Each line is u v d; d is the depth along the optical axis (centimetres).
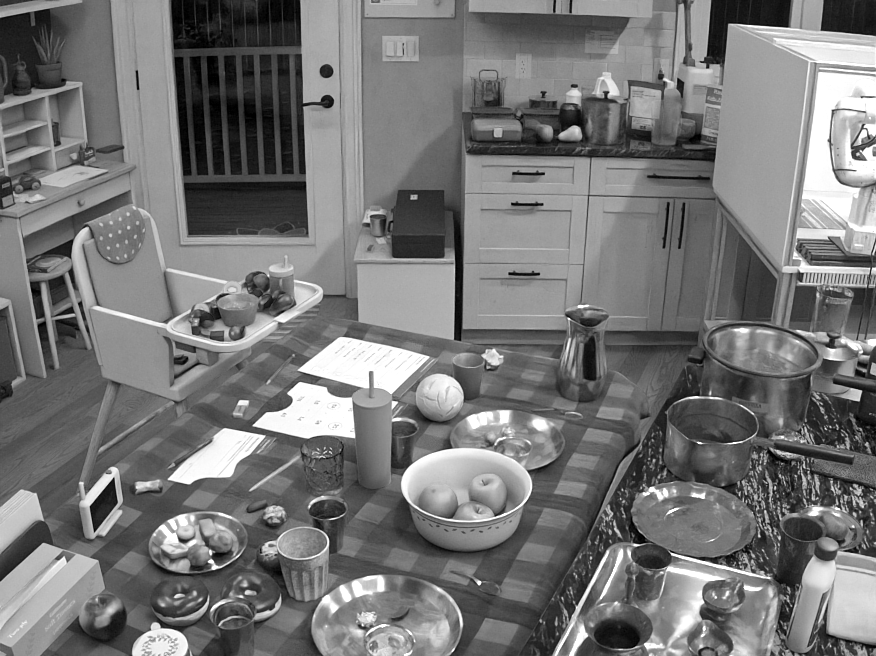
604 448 194.5
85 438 333.3
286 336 237.5
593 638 107.3
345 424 202.5
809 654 117.7
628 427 203.4
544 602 152.1
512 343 411.9
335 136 422.7
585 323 214.3
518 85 414.0
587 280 389.7
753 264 388.0
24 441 329.5
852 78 344.1
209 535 162.6
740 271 389.2
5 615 137.4
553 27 402.9
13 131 367.2
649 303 394.7
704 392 173.9
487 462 176.3
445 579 156.2
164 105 413.8
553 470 187.9
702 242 384.2
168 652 123.3
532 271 386.4
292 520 171.0
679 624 123.5
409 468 171.0
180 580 148.1
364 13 398.3
